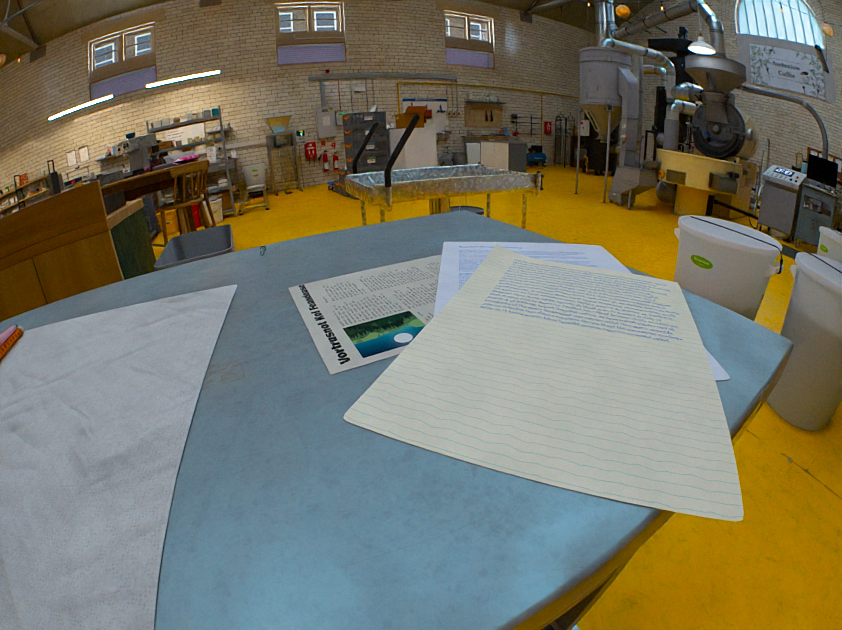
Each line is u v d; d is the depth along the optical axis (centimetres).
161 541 12.4
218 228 151.5
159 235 502.7
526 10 842.0
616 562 13.1
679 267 153.2
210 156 505.9
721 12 596.5
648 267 276.5
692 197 435.8
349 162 580.5
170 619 9.4
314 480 16.2
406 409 20.4
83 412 19.5
